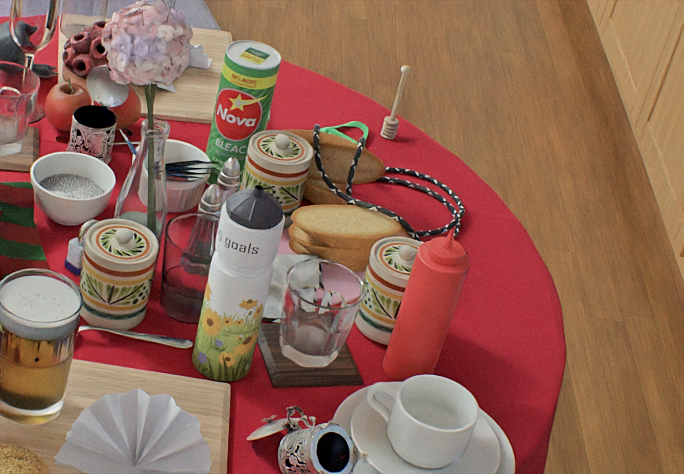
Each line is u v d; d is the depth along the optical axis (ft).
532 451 4.950
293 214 5.500
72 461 4.480
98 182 5.675
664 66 11.080
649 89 11.377
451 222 5.962
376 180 6.183
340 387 5.055
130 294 5.001
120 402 4.479
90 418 4.517
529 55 13.071
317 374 5.052
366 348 5.256
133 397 4.514
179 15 4.870
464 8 13.656
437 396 4.845
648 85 11.392
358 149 5.811
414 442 4.641
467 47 12.987
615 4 12.700
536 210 10.923
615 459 8.724
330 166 5.897
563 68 12.974
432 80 12.355
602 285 10.245
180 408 4.776
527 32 13.462
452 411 4.839
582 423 8.958
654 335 9.848
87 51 6.312
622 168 11.669
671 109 10.832
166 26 4.794
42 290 4.497
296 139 5.743
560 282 10.190
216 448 4.648
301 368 5.064
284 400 4.952
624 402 9.194
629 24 12.217
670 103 10.876
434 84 12.302
